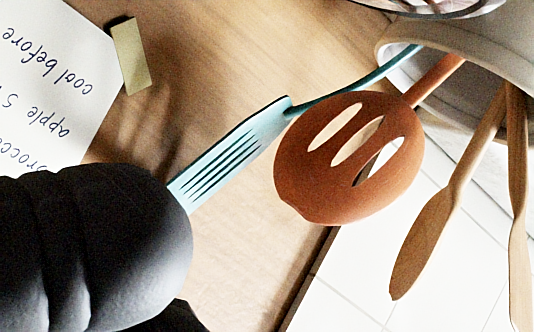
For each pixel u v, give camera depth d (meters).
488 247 1.005
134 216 0.103
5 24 0.691
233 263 0.842
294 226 0.872
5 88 0.699
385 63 0.768
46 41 0.710
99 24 0.737
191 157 0.801
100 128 0.751
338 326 0.908
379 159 0.902
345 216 0.635
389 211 0.920
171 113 0.784
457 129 0.877
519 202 0.734
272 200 0.854
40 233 0.100
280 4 0.825
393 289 0.845
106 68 0.740
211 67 0.797
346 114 0.885
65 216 0.101
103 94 0.742
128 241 0.102
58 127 0.726
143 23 0.757
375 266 0.921
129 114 0.763
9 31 0.693
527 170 0.744
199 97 0.796
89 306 0.102
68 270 0.100
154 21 0.762
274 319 0.877
